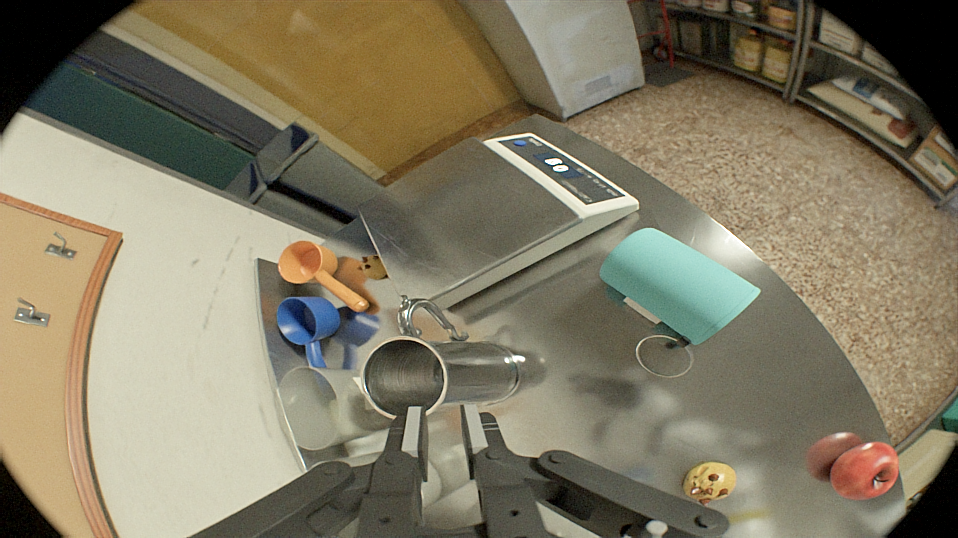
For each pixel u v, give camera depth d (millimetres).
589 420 273
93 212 259
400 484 69
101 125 558
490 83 1430
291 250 476
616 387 274
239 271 493
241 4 493
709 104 1122
